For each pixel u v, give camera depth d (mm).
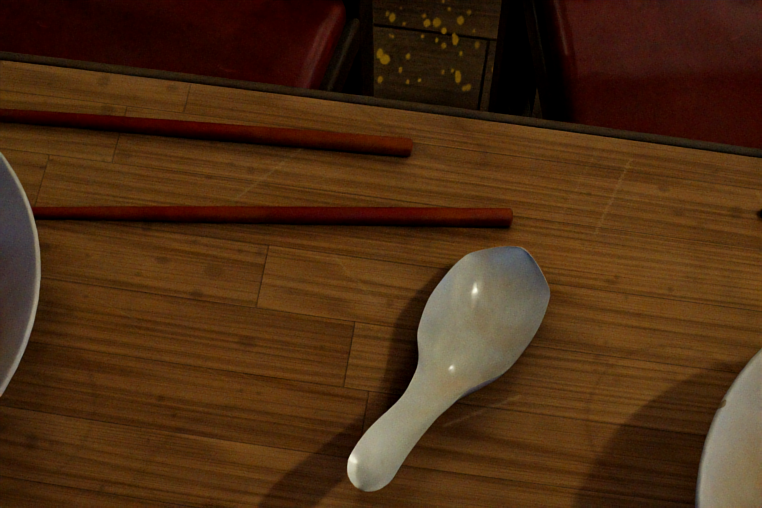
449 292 796
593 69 1190
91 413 775
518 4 1365
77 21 1201
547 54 1229
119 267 812
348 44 1231
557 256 820
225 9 1208
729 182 842
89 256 814
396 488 761
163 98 859
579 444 773
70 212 820
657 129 1167
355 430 774
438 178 839
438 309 790
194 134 844
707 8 1218
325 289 808
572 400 783
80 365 787
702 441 774
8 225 748
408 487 761
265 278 811
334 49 1214
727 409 703
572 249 822
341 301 806
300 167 841
